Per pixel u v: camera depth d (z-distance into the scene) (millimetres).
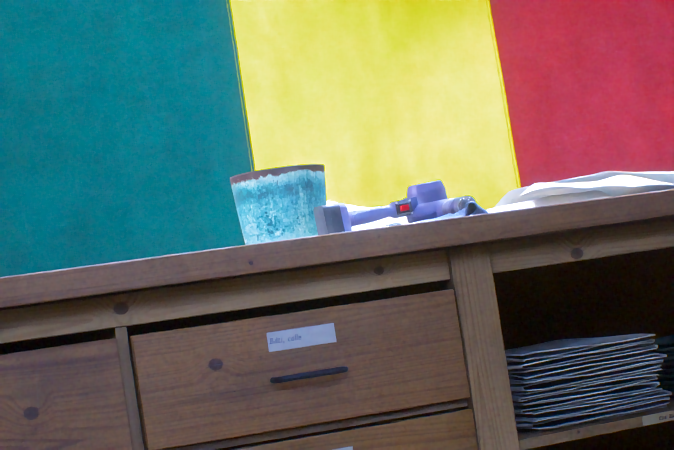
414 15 5995
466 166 6005
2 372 2232
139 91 5652
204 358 2321
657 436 3209
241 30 5782
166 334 2308
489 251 2484
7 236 5461
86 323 2287
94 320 2291
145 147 5636
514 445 2450
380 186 5868
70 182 5548
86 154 5575
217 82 5742
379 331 2405
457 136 6008
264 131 5762
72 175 5552
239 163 5735
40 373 2248
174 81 5693
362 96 5889
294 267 2325
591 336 3187
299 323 2369
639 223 2568
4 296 2195
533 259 2505
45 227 5505
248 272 2303
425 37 6008
